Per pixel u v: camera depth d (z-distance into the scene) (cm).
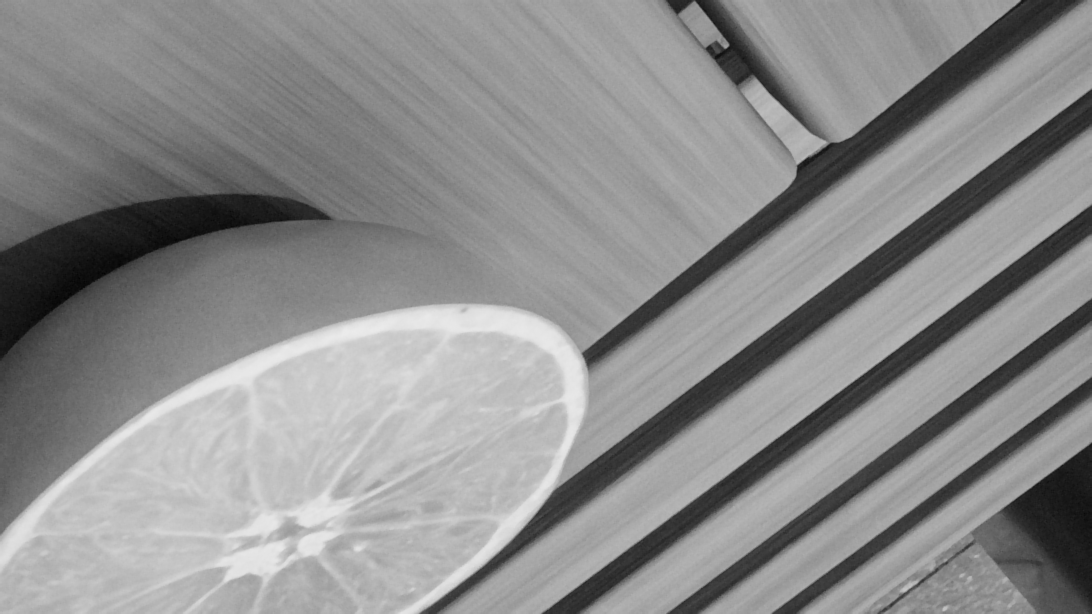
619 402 56.9
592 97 21.9
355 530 20.0
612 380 55.6
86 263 19.4
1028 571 140.9
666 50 22.0
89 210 18.8
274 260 17.3
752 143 24.6
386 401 18.2
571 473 58.7
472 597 61.7
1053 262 67.2
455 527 21.2
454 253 18.5
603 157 23.0
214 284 17.0
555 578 64.1
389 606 21.9
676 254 25.7
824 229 55.6
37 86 17.2
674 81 22.6
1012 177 60.8
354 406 18.0
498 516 21.5
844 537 76.4
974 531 149.9
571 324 25.6
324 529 19.6
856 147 54.6
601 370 54.8
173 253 17.7
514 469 20.9
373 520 20.1
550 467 21.2
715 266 54.6
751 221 54.8
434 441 19.4
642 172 23.7
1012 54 54.1
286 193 20.2
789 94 24.5
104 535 17.5
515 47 20.5
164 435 16.7
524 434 20.3
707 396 61.4
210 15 17.7
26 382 17.0
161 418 16.5
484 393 19.1
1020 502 134.1
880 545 80.9
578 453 58.0
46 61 17.0
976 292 67.8
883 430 70.0
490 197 22.3
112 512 17.3
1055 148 60.6
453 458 19.9
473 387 18.9
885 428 70.0
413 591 21.9
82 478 16.6
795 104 24.8
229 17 17.8
